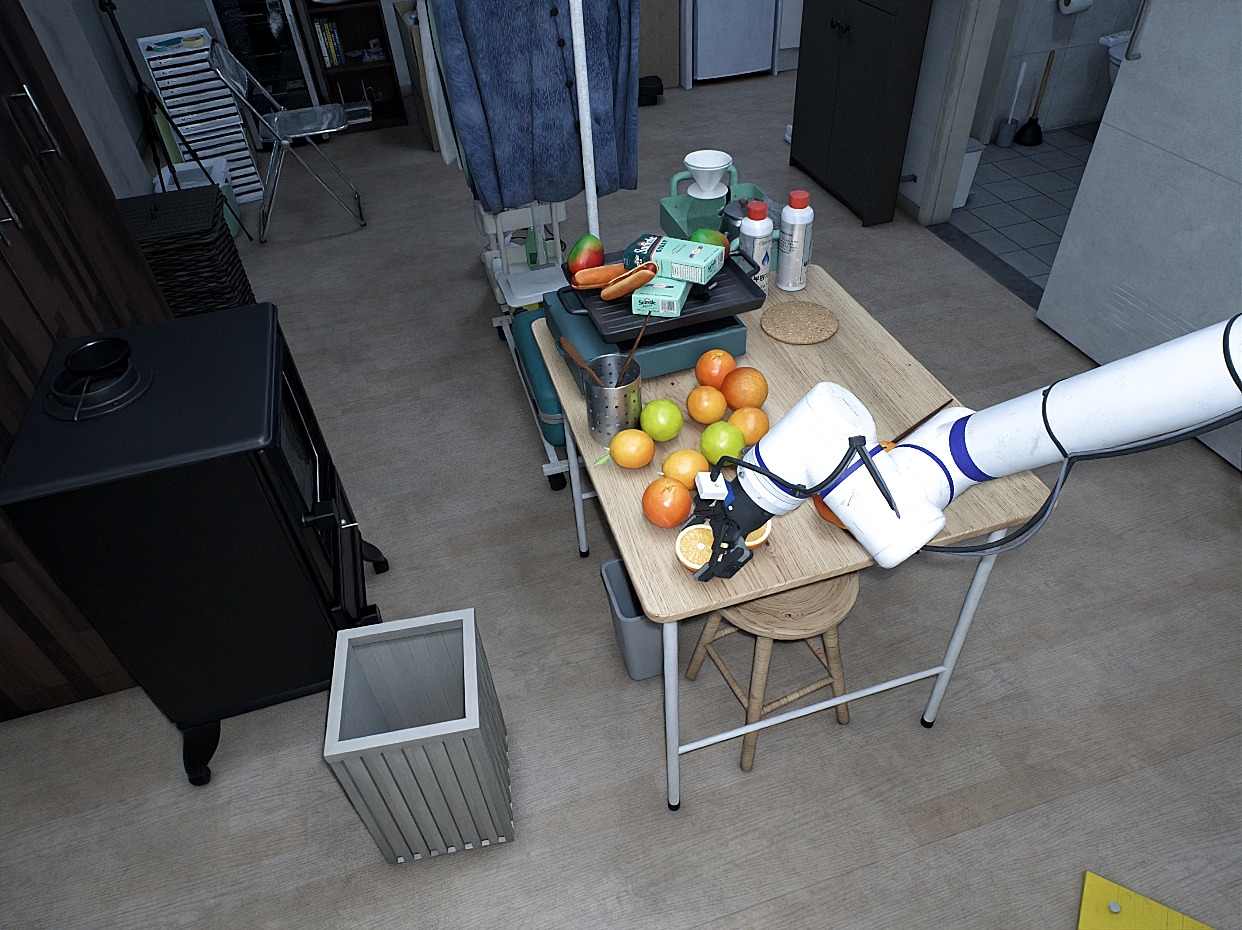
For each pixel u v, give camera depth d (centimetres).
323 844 165.6
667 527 126.1
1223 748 171.1
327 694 192.0
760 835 162.4
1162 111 227.7
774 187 390.3
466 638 148.3
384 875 160.4
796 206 168.1
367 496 242.5
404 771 140.0
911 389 151.3
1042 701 181.2
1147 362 79.4
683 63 498.3
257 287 342.4
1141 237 243.5
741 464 103.8
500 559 220.9
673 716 143.1
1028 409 91.3
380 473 249.9
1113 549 212.6
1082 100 420.1
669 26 485.4
